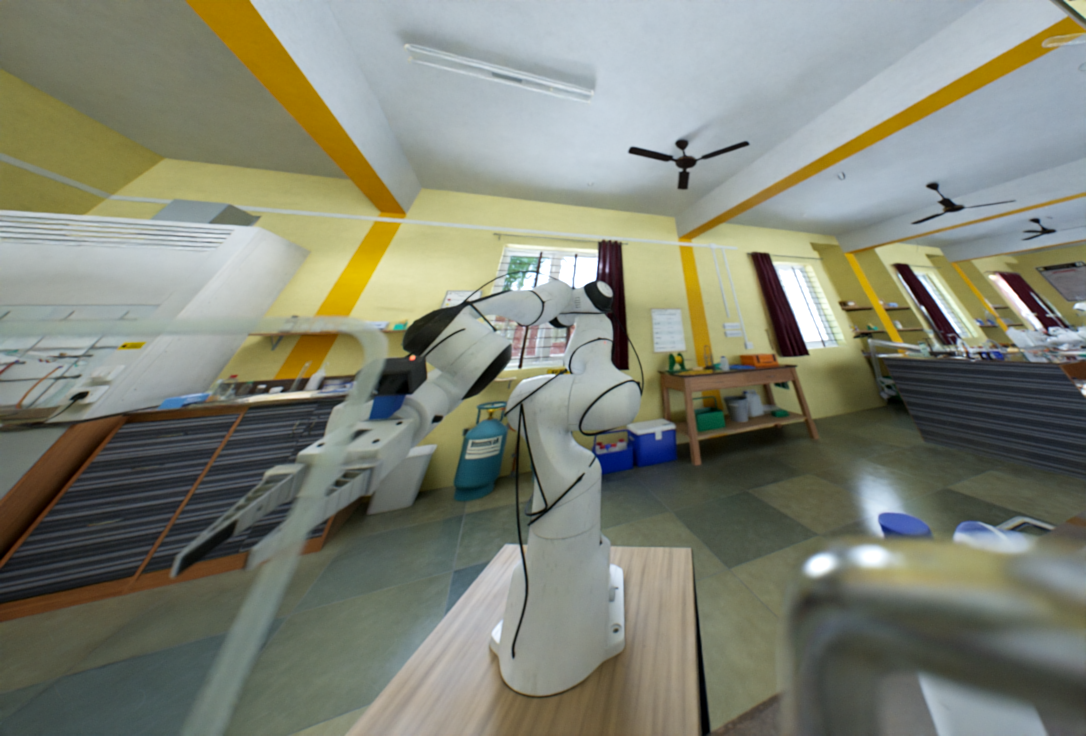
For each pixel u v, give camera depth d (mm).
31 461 1404
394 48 1941
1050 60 2217
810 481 2149
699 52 2048
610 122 2687
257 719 889
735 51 2051
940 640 53
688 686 346
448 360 457
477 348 474
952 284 7193
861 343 5336
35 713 925
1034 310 7053
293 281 2711
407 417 376
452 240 3436
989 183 4152
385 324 2649
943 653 53
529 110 2510
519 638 378
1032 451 2243
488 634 417
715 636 1080
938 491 1959
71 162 2367
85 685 998
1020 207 3969
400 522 1842
